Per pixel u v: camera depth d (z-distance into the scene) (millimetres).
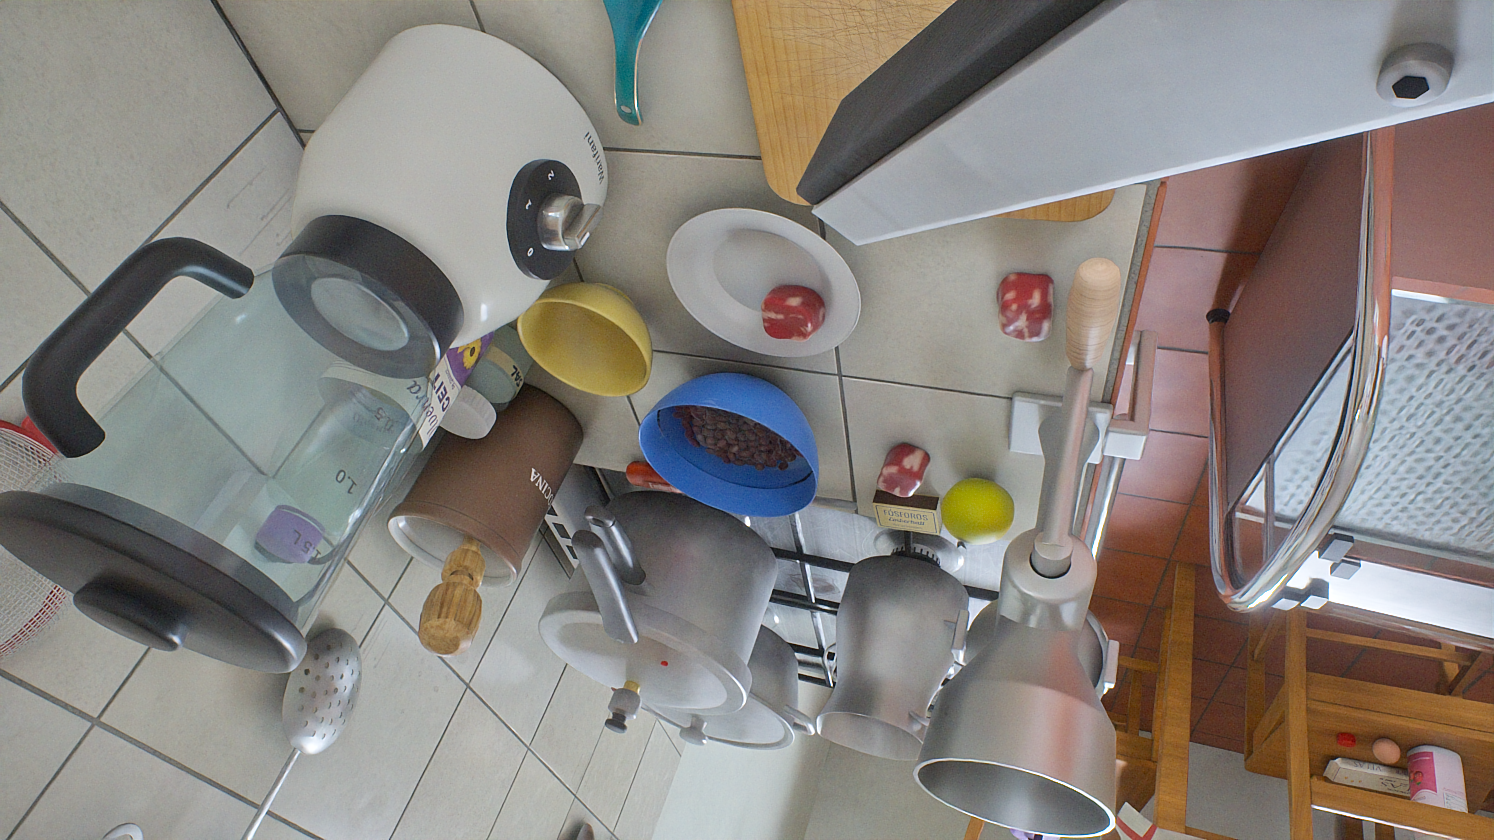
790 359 733
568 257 590
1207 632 2537
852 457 812
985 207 61
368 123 518
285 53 642
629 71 542
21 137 527
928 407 727
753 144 579
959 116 55
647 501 999
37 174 537
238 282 449
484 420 782
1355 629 2315
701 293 683
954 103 56
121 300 396
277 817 798
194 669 692
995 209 61
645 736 1580
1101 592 2544
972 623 673
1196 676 2744
